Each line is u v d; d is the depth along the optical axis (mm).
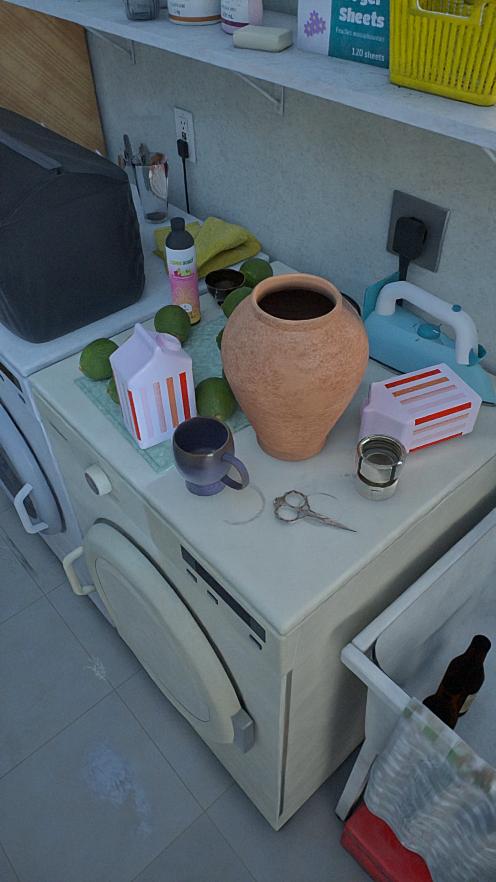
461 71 727
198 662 1033
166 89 1482
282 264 1394
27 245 1050
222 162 1456
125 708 1666
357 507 894
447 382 972
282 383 790
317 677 975
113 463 971
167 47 1015
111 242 1154
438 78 753
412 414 921
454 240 1083
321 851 1427
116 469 972
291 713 984
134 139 1690
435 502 906
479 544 1012
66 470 1260
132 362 891
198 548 855
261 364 790
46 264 1092
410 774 893
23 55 1540
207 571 866
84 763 1569
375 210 1182
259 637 831
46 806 1501
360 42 864
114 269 1194
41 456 1386
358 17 848
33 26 1521
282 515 886
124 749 1592
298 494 906
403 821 981
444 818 871
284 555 837
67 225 1078
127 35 1079
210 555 840
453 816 847
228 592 840
